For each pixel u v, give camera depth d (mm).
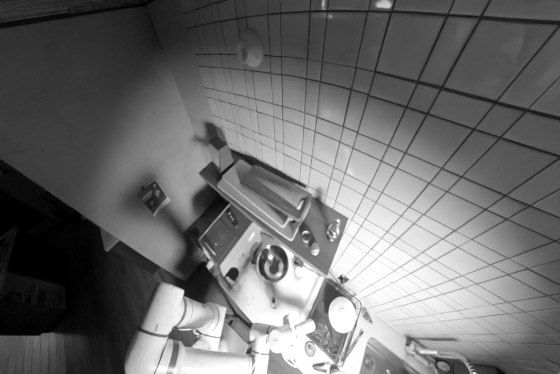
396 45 304
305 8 374
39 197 2499
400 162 441
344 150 556
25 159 606
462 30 228
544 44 178
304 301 1174
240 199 824
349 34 350
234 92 760
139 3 758
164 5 711
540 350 405
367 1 293
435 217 447
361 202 633
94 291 2048
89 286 2093
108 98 823
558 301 314
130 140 1009
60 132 689
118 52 786
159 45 949
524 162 252
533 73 197
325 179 702
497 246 358
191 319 617
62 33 584
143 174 1170
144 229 1320
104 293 2034
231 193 853
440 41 255
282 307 1159
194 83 965
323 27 377
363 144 494
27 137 593
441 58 267
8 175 2088
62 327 1739
